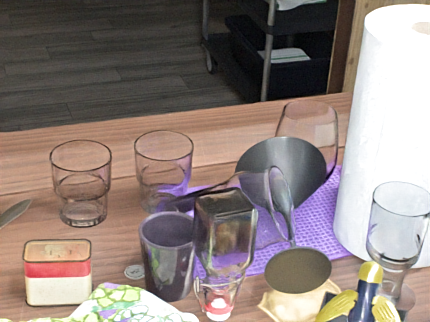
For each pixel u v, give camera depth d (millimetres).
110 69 3877
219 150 1194
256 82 3459
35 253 898
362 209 985
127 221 1058
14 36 4126
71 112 3504
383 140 926
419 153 918
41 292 904
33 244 909
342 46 3021
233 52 3668
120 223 1053
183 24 4386
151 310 836
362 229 996
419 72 869
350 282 980
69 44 4086
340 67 3058
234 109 1262
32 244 911
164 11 4525
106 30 4259
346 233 1022
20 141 1148
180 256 889
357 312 817
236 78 3480
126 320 831
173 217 936
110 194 1107
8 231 1027
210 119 1233
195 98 3678
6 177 1101
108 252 1002
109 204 1088
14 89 3650
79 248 909
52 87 3688
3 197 1088
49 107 3530
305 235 1050
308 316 926
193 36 4260
